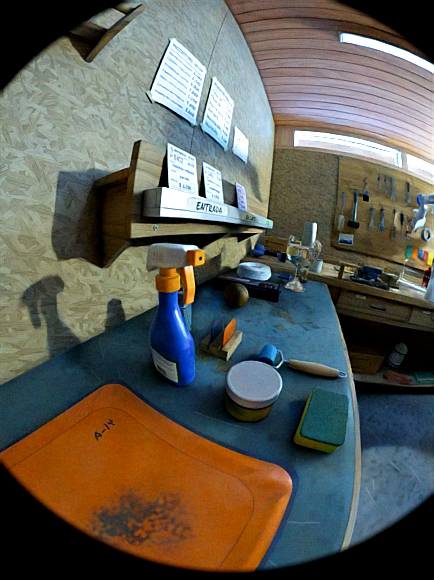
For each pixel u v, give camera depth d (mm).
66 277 242
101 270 318
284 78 702
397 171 943
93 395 174
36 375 153
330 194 1293
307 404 209
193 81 336
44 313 200
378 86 417
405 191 950
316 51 372
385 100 497
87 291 292
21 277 153
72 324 261
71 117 137
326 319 519
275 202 1511
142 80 210
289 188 1427
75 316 268
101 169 250
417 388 842
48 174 155
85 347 272
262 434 176
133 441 132
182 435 159
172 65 238
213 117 502
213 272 823
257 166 1070
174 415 193
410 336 1179
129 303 410
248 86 648
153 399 212
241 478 109
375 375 991
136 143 189
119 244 274
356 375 1031
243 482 105
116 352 288
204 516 58
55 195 183
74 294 263
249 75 611
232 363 319
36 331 182
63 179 186
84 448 93
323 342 398
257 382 208
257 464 128
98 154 230
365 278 779
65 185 194
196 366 300
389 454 411
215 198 388
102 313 334
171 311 227
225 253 902
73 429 109
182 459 127
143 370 264
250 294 645
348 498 57
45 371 172
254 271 827
